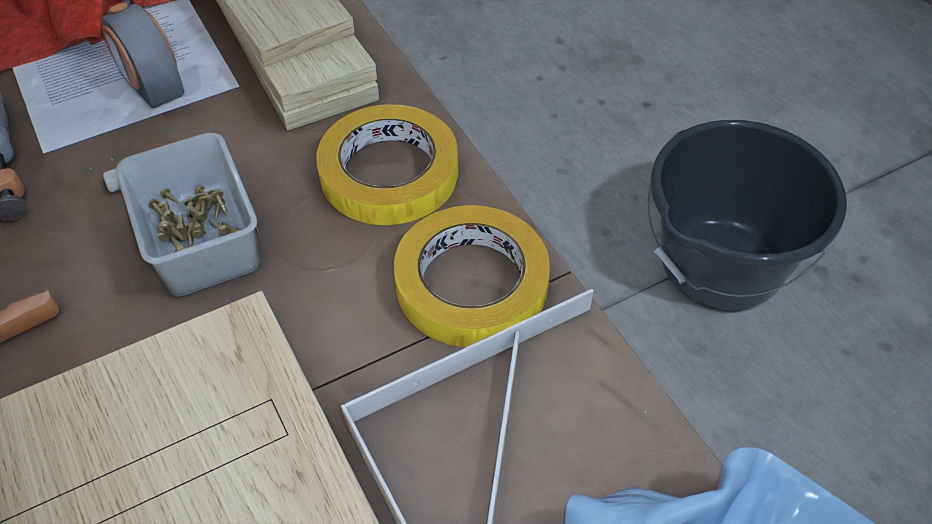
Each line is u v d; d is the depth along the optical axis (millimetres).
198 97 827
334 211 742
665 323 1753
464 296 689
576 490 593
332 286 695
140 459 587
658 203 1626
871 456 1580
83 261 712
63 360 656
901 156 2026
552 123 2097
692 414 1632
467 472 601
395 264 678
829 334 1736
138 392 617
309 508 566
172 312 681
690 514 518
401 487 595
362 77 802
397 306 684
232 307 661
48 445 593
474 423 623
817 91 2160
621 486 594
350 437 617
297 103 786
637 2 2375
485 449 611
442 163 742
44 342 665
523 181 1985
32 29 878
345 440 616
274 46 786
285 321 676
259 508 566
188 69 851
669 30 2304
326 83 786
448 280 699
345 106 810
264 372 627
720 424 1619
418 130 770
